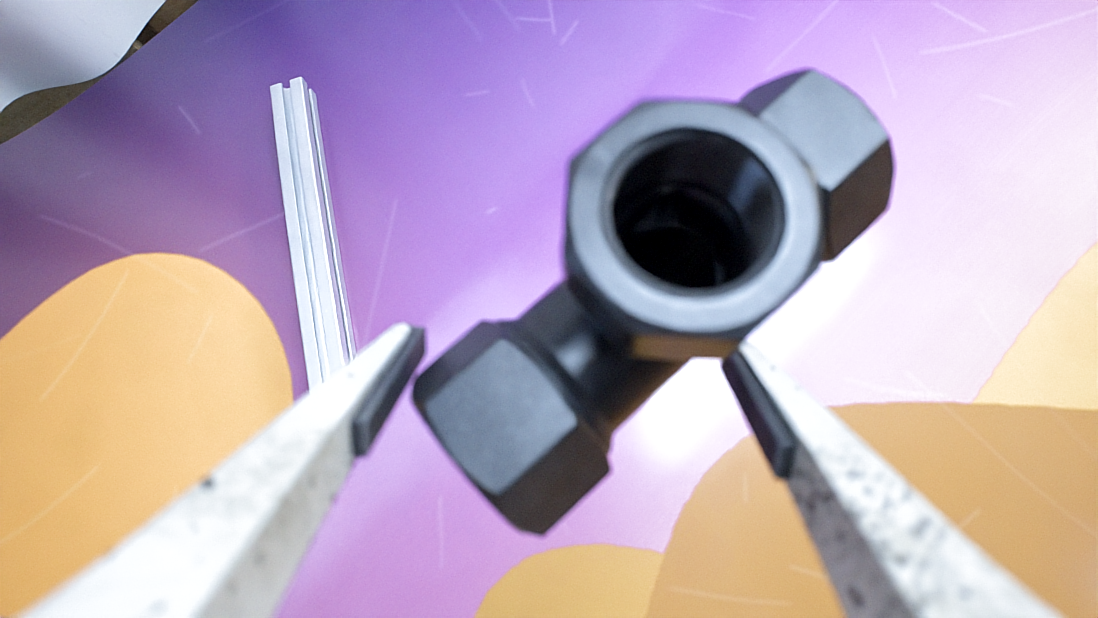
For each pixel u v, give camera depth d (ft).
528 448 0.267
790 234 0.228
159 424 1.379
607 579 1.230
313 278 1.367
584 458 0.286
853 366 1.285
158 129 1.562
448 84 1.517
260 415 1.365
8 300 1.483
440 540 1.273
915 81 1.420
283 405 1.365
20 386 1.428
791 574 1.203
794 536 1.219
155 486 1.347
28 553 1.336
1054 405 1.231
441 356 0.321
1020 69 1.406
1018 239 1.316
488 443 0.268
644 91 1.469
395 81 1.531
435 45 1.545
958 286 1.304
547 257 1.394
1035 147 1.360
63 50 1.530
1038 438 1.219
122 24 1.592
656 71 1.479
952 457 1.226
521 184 1.441
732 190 0.266
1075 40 1.410
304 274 1.342
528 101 1.488
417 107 1.509
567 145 1.454
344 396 0.258
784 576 1.203
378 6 1.588
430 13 1.569
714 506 1.245
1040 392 1.239
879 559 0.174
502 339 0.281
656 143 0.245
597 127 1.458
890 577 0.167
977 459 1.220
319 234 1.361
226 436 1.360
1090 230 1.308
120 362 1.422
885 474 0.216
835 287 1.326
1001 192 1.343
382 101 1.521
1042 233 1.314
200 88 1.579
